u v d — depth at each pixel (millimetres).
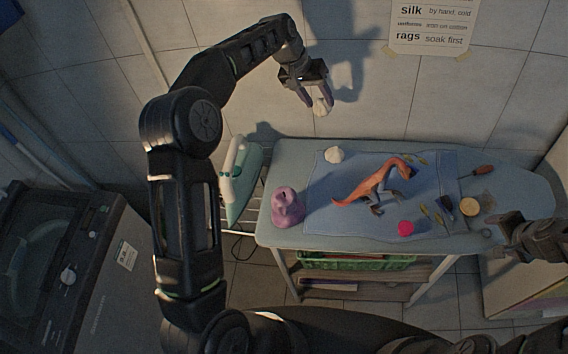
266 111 987
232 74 445
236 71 455
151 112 367
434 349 415
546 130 865
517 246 524
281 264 1034
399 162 705
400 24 683
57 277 732
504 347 301
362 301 1485
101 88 966
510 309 1099
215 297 384
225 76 432
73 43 809
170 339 381
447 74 777
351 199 834
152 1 694
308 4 676
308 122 1005
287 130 1049
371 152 971
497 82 763
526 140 919
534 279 953
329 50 775
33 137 1086
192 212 383
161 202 1632
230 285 1610
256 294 1568
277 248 925
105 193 904
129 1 688
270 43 560
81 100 1024
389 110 917
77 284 732
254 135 1089
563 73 684
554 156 888
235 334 393
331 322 563
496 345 320
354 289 1355
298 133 1054
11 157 1019
